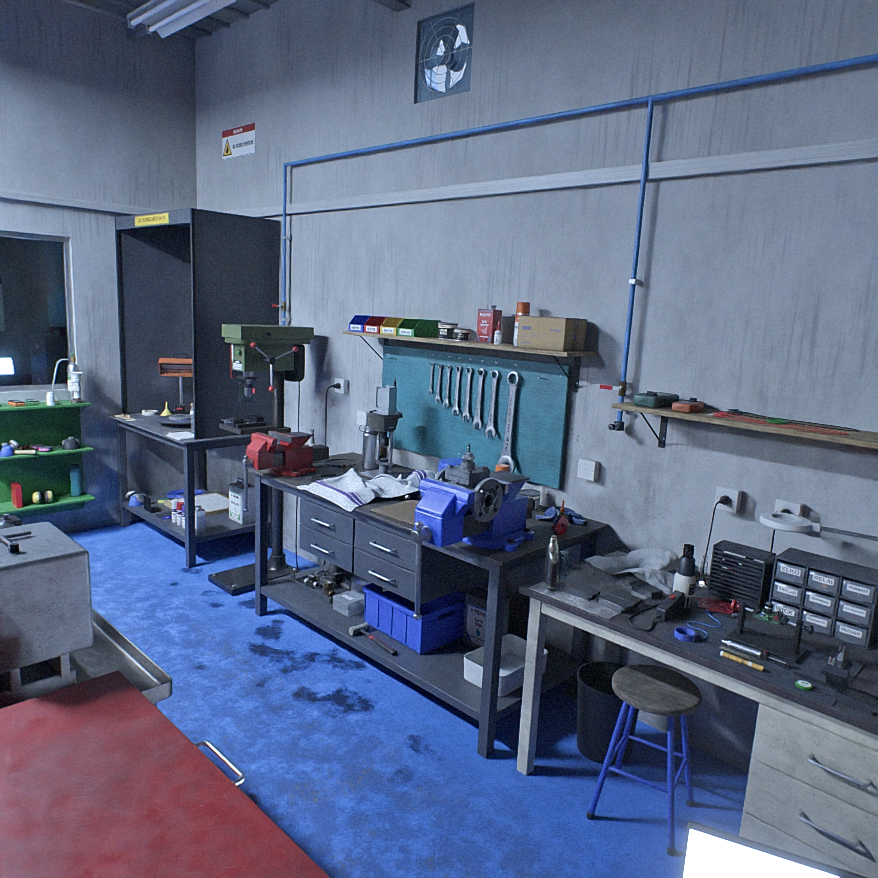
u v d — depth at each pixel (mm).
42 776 1157
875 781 1822
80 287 4846
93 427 5067
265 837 1051
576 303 3084
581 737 2809
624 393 2911
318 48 4143
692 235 2692
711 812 2524
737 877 1569
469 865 2227
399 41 3675
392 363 3911
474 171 3411
